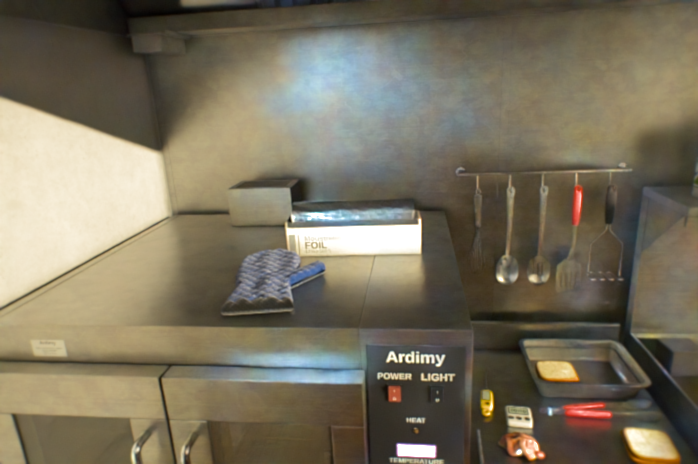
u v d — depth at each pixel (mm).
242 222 1548
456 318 882
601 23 1440
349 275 1107
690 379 1492
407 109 1577
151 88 1655
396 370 875
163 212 1740
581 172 1526
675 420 1349
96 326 926
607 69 1475
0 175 1056
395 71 1547
